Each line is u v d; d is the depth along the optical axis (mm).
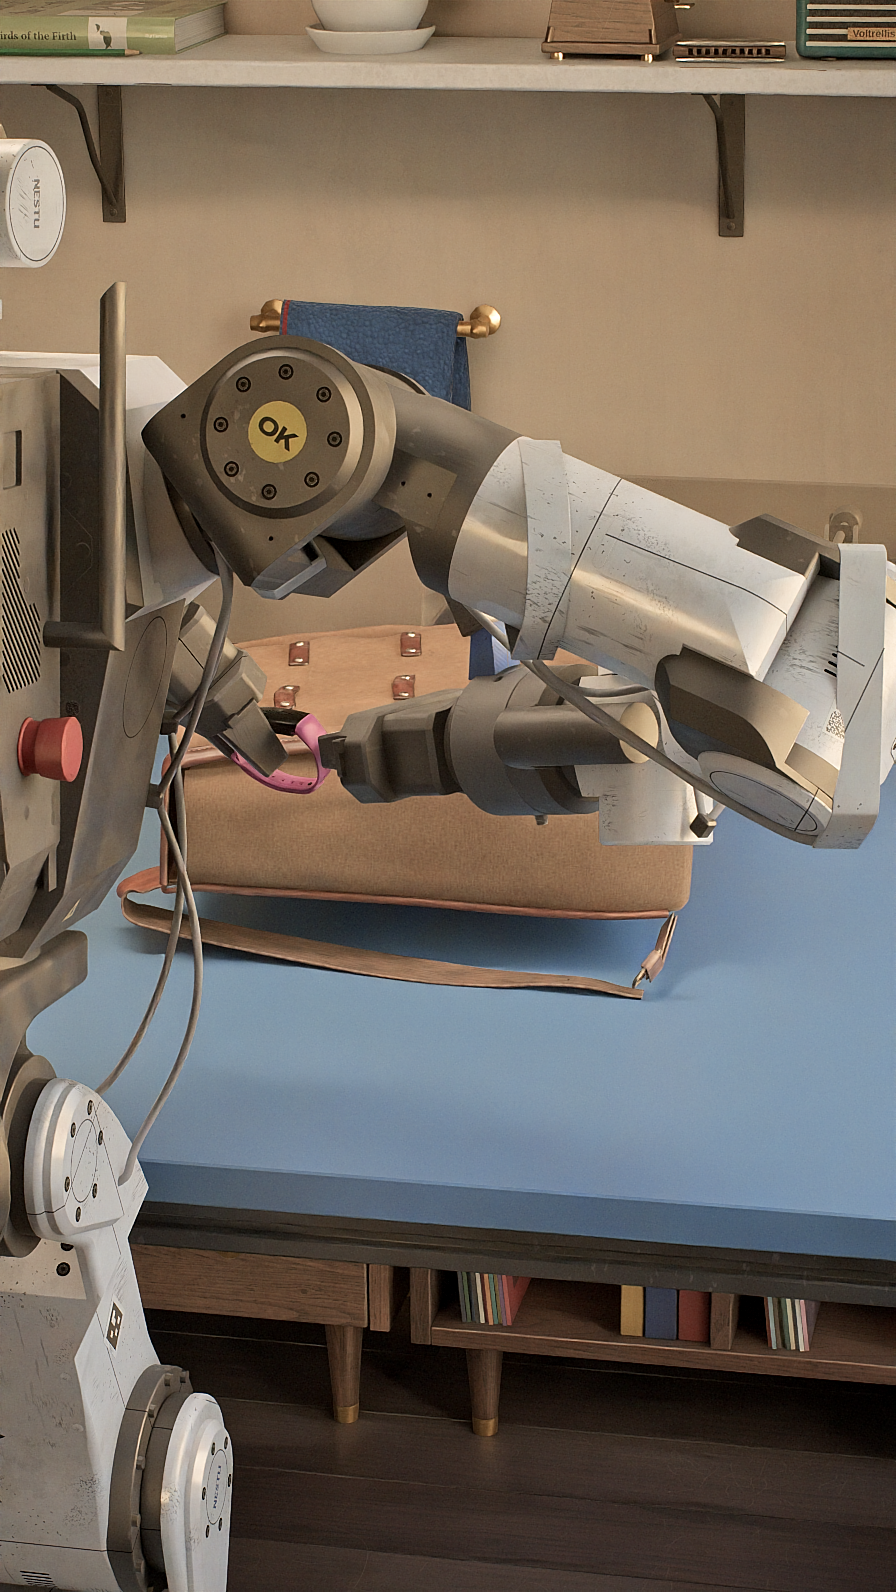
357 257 3430
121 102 3427
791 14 3268
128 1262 2066
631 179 3349
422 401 1724
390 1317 3278
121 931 2514
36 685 1698
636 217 3360
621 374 3412
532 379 3432
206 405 1683
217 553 1742
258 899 2575
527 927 2513
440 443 1703
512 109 3352
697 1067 2262
